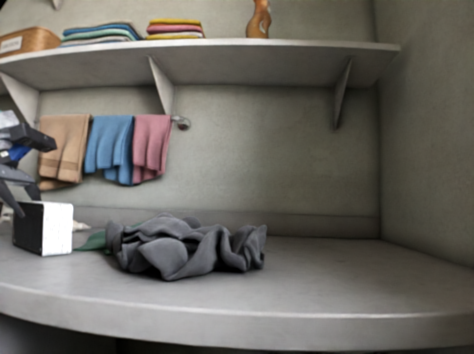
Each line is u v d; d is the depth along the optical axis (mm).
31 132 454
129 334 249
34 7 978
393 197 773
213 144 908
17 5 986
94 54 709
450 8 485
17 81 829
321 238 834
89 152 824
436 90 557
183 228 412
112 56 725
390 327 243
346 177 887
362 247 669
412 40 655
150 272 370
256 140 905
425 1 578
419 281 356
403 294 302
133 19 953
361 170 888
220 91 921
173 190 900
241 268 371
